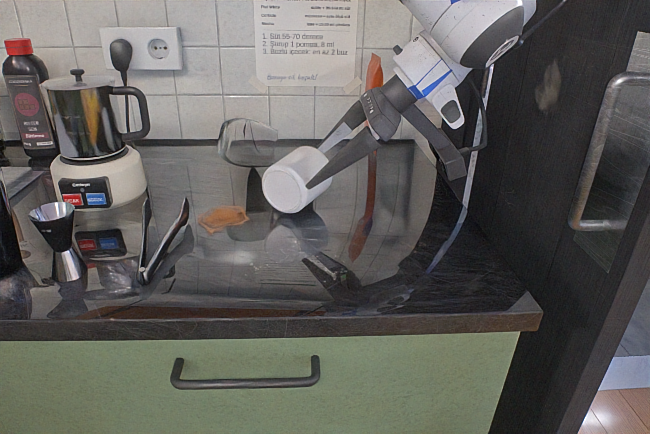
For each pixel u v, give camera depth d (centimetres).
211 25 88.6
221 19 88.2
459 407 58.2
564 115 68.9
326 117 98.9
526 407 80.6
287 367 53.0
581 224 59.5
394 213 68.9
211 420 56.8
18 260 53.5
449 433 60.7
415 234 63.2
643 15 51.9
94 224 63.9
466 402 57.9
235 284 51.9
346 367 53.5
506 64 88.8
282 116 98.2
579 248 65.3
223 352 51.3
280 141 99.3
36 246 58.2
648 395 147.5
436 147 64.7
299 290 51.1
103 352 50.4
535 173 78.0
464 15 45.7
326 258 57.2
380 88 61.5
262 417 57.0
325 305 48.8
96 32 87.9
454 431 60.6
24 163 84.9
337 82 95.3
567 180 68.3
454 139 102.9
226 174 81.6
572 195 67.1
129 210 68.1
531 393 78.9
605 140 54.0
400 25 90.6
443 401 57.5
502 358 54.4
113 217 65.9
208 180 79.0
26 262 54.8
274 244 60.1
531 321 49.0
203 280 52.4
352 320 47.5
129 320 46.0
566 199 68.6
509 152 87.9
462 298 50.4
